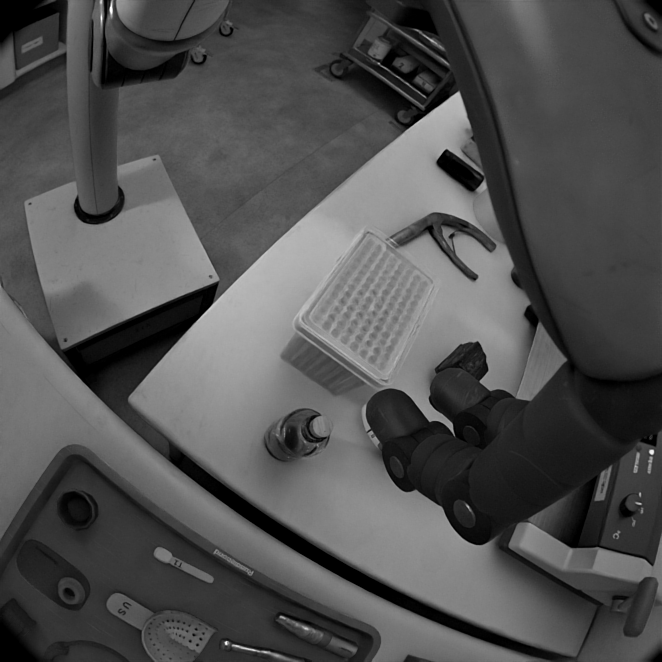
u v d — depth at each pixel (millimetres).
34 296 1032
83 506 248
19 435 255
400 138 607
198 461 324
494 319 538
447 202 590
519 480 77
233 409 352
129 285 909
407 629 332
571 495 427
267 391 372
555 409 66
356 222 493
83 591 226
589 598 411
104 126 660
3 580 192
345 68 2018
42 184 1149
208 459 326
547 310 53
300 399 382
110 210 928
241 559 303
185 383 341
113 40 195
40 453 260
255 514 1119
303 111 1851
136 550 265
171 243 997
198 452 325
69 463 261
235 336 377
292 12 2305
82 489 264
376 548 356
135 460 298
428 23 55
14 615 171
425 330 477
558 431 65
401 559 361
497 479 83
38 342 293
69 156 1234
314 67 2065
